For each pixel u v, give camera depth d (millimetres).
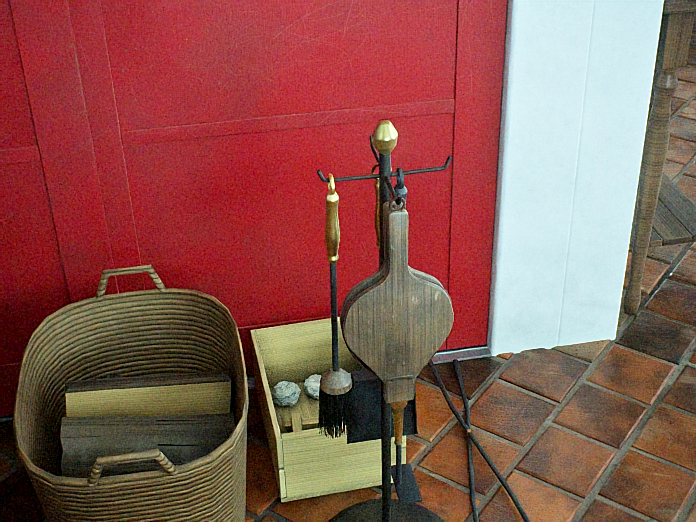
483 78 1939
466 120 1981
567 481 1940
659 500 1891
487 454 2010
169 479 1516
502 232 2105
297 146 1950
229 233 2024
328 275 2121
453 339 2267
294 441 1820
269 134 1926
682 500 1889
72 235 1927
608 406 2118
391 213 1332
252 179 1970
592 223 2134
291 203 2014
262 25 1810
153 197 1951
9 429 2102
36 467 1516
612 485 1926
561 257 2167
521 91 1939
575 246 2158
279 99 1892
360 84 1905
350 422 1597
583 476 1950
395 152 1995
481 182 2062
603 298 2248
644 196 2213
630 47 1931
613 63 1942
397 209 1336
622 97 1986
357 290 1409
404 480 1722
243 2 1782
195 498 1567
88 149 1840
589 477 1947
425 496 1917
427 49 1892
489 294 2218
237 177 1962
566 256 2169
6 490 1953
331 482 1894
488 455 2007
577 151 2034
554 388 2171
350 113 1928
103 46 1772
